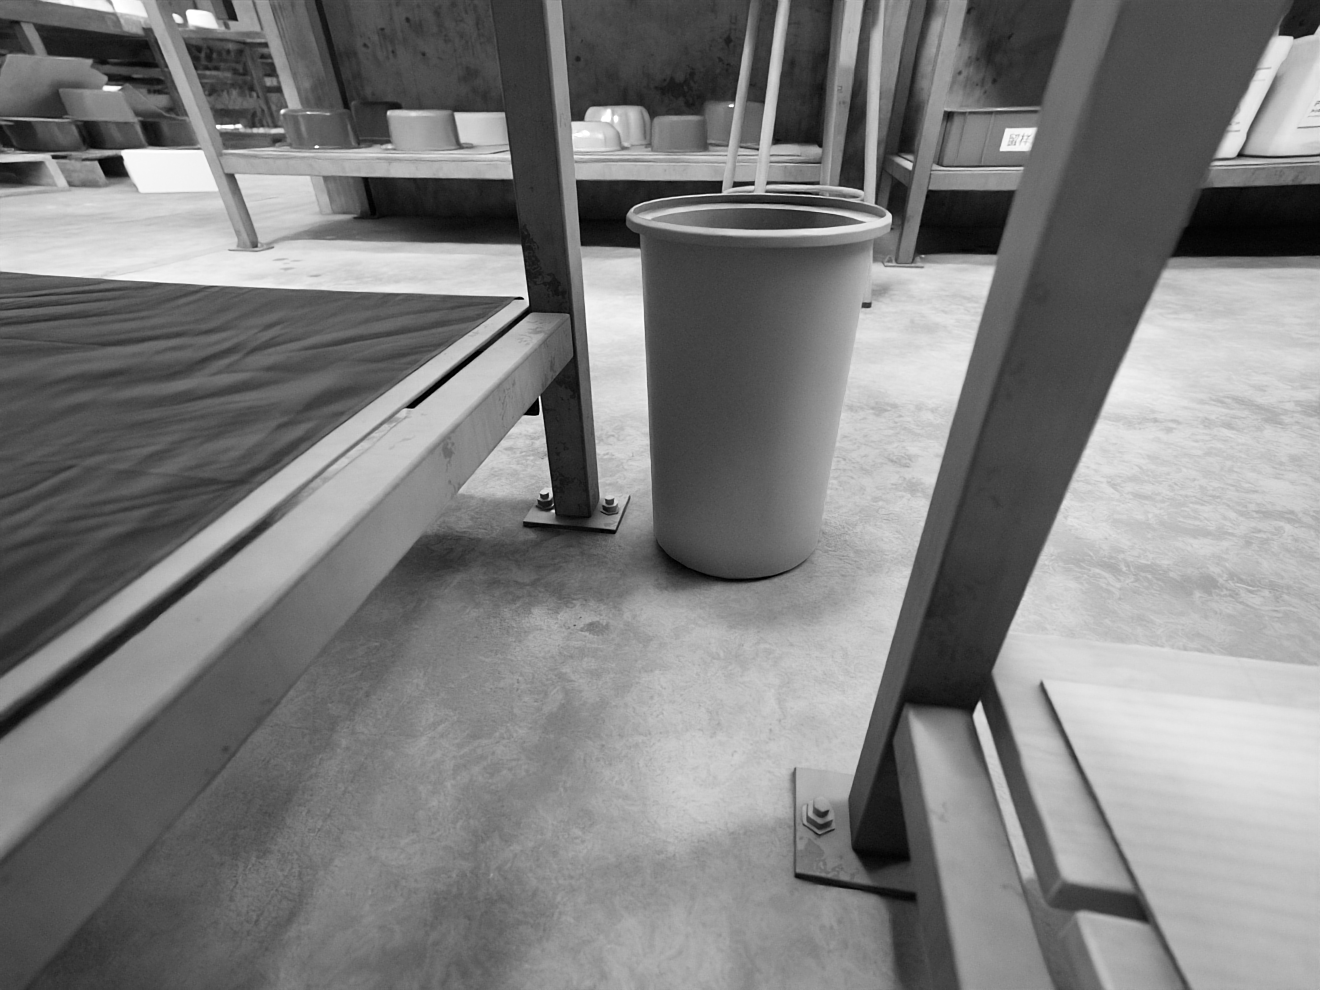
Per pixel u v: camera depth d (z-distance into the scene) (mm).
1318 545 619
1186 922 189
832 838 370
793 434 492
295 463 306
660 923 338
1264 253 1708
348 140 1811
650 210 520
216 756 210
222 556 614
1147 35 151
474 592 567
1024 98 1954
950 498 237
